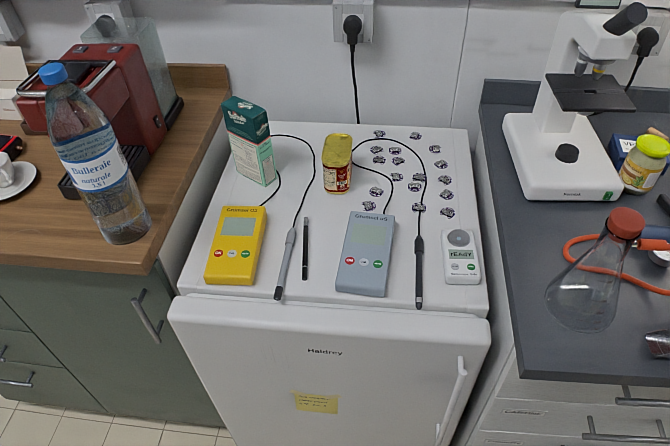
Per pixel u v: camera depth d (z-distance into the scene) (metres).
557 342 0.702
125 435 1.506
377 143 1.122
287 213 0.972
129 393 1.310
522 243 0.835
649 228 0.798
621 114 1.098
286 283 0.852
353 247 0.862
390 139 1.125
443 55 1.078
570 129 0.964
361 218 0.905
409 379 0.883
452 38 1.046
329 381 0.923
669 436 0.896
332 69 1.133
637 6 0.665
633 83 1.071
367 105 1.194
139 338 1.062
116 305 0.968
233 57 1.136
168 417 1.413
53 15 1.097
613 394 0.790
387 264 0.837
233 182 1.041
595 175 0.880
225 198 1.007
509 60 1.068
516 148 0.950
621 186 0.864
